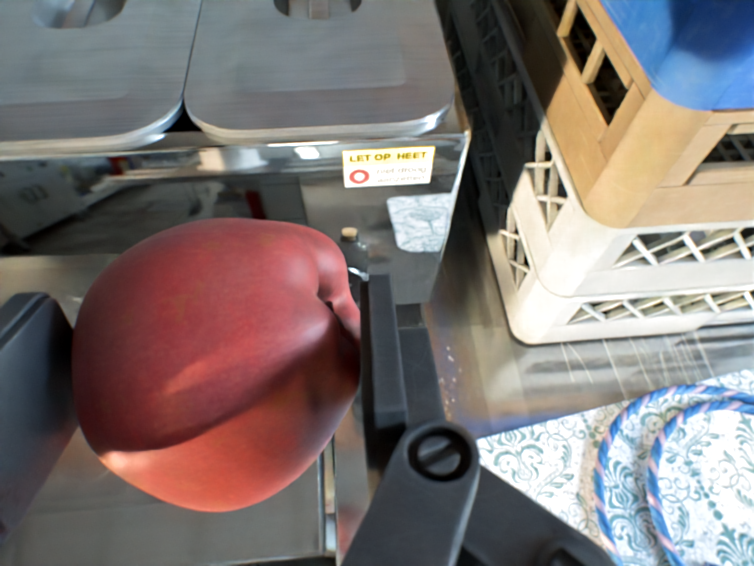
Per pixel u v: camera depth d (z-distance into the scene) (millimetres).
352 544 57
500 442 431
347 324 114
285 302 89
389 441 75
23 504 91
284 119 287
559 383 465
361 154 296
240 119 287
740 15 197
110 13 381
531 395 458
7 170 283
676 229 324
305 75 308
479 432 438
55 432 101
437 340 488
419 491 63
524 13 420
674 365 476
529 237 422
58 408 102
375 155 298
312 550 387
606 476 417
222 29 337
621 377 469
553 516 65
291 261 94
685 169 269
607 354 481
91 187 301
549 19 357
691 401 454
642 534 393
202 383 84
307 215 343
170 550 385
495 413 448
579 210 329
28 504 92
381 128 290
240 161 293
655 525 392
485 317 502
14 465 89
